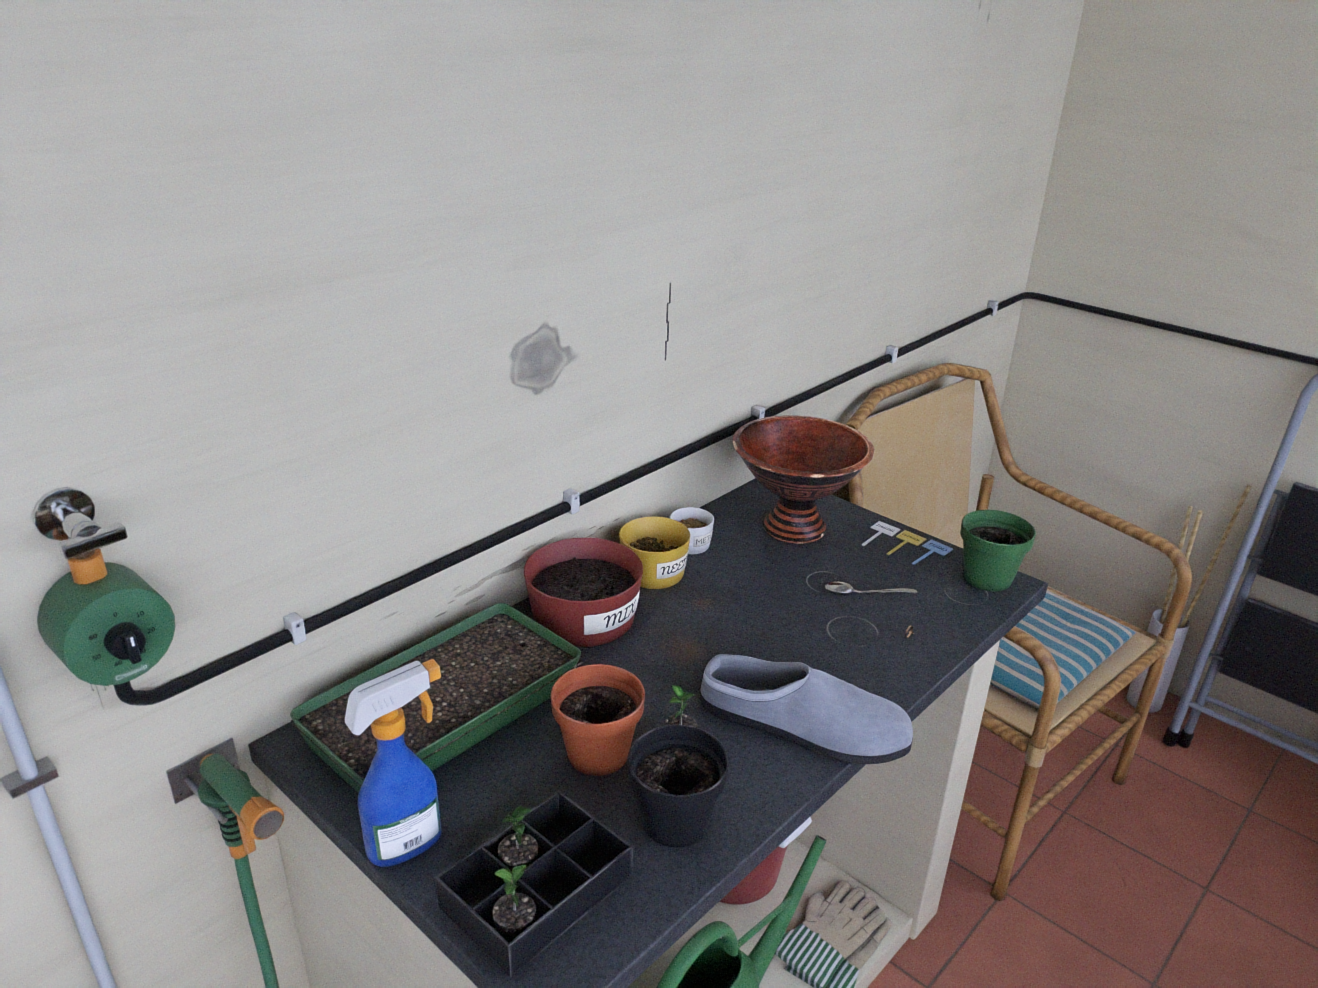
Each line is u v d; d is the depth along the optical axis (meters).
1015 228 2.349
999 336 2.498
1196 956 1.922
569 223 1.322
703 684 1.289
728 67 1.443
